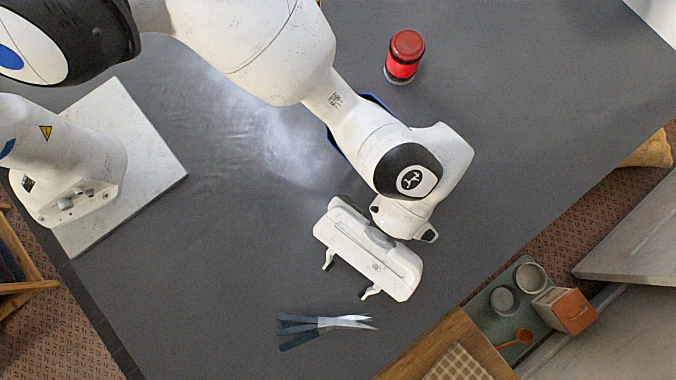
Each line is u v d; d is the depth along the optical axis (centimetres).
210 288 71.4
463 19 81.4
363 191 74.6
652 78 78.5
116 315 70.6
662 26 78.7
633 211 157.0
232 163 75.8
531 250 157.0
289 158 75.9
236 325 70.1
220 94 78.6
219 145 76.6
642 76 78.6
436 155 49.3
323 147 76.3
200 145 76.6
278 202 74.3
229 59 29.9
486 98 78.0
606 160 75.4
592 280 154.6
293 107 77.9
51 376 149.4
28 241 159.3
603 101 77.7
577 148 75.9
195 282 71.6
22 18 21.9
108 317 70.5
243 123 77.4
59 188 64.9
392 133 47.4
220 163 75.9
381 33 80.9
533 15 81.4
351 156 51.8
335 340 69.5
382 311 70.4
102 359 150.4
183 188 75.0
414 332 69.6
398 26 81.2
